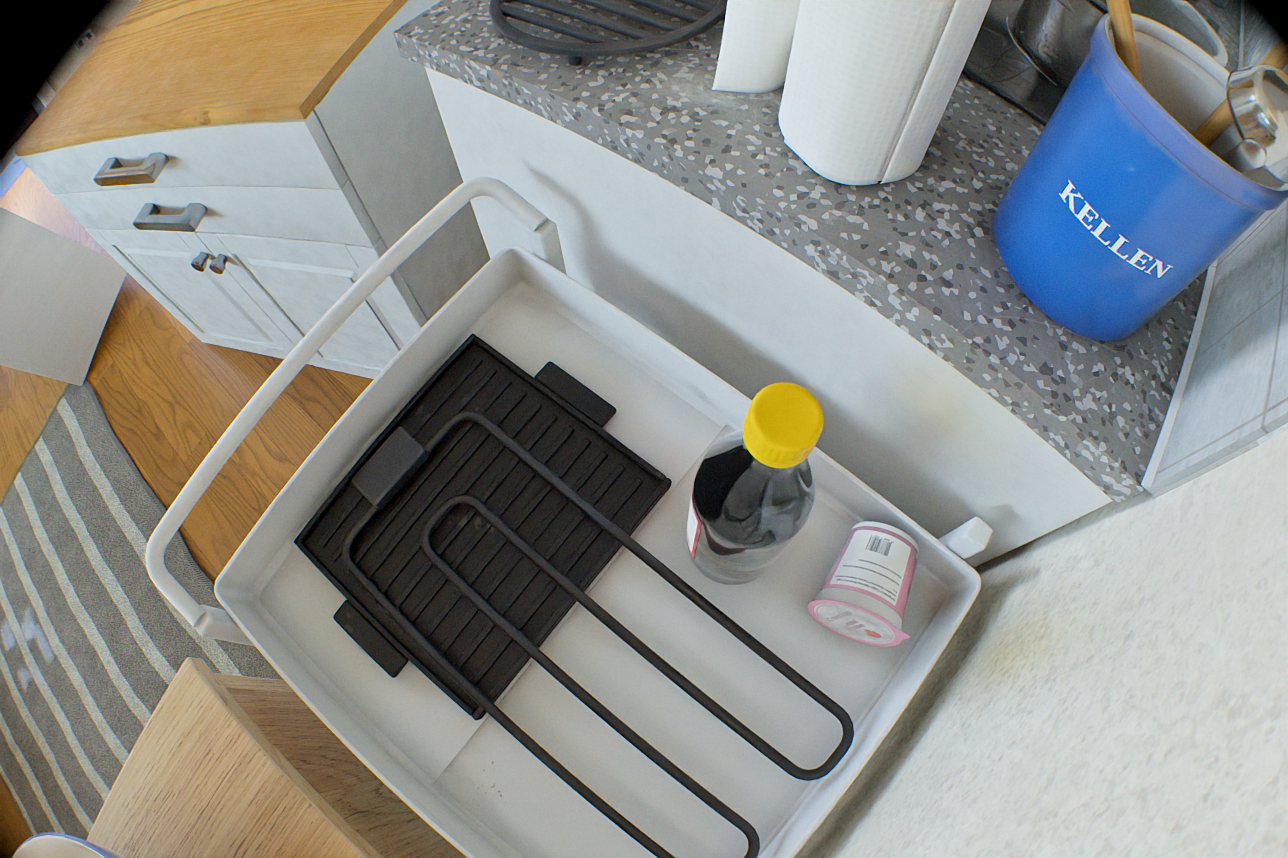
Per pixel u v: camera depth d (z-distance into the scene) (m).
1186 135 0.186
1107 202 0.250
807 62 0.296
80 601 1.147
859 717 0.470
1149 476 0.316
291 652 0.462
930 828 0.317
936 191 0.361
